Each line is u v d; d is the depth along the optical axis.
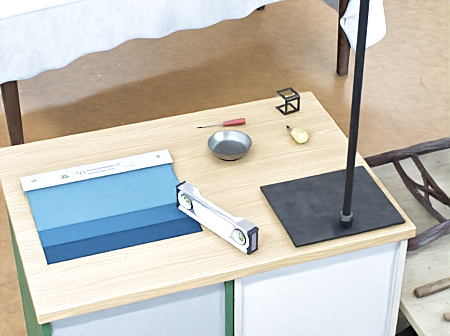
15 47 3.726
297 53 4.873
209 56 4.849
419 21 5.141
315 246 2.336
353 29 4.540
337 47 4.645
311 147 2.660
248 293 2.376
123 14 3.896
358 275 2.467
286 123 2.753
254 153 2.638
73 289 2.217
